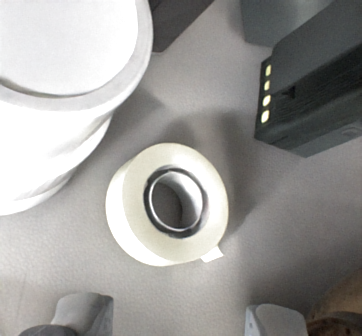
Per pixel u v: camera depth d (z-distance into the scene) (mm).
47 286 219
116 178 237
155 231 226
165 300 241
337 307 217
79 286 225
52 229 226
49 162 177
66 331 108
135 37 159
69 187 235
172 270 246
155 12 233
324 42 234
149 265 242
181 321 241
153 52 273
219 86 289
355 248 302
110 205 234
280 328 114
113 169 247
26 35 143
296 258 281
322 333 222
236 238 267
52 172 185
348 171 316
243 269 264
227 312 253
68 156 183
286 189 291
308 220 292
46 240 224
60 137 154
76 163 190
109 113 155
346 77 235
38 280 218
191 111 276
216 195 246
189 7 232
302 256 283
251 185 281
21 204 211
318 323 214
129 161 238
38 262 220
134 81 154
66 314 118
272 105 280
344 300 216
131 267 238
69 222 230
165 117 268
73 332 108
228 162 278
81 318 114
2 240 216
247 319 126
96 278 229
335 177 310
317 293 281
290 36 262
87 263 229
